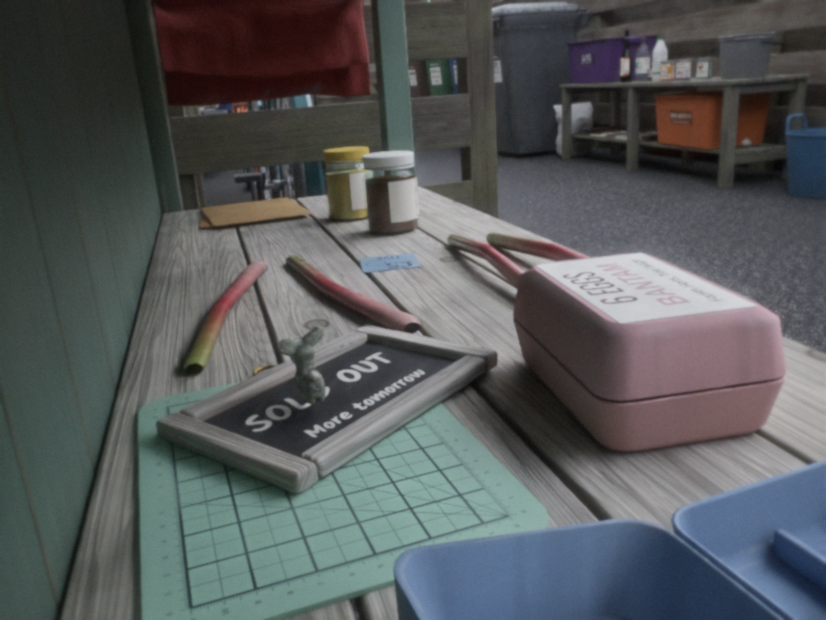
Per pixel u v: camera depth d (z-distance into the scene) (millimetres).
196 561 309
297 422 418
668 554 252
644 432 365
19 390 289
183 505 352
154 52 1182
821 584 265
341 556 305
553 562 248
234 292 683
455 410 437
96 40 717
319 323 615
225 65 1296
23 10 405
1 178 310
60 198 426
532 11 4897
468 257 806
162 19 1241
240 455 373
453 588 234
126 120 893
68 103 503
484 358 478
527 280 463
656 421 363
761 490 282
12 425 274
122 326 594
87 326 448
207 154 1541
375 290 699
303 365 431
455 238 822
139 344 595
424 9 1583
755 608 219
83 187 511
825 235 2478
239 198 4297
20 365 296
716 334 356
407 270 764
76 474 362
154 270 844
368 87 1408
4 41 352
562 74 5125
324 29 1320
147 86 1193
